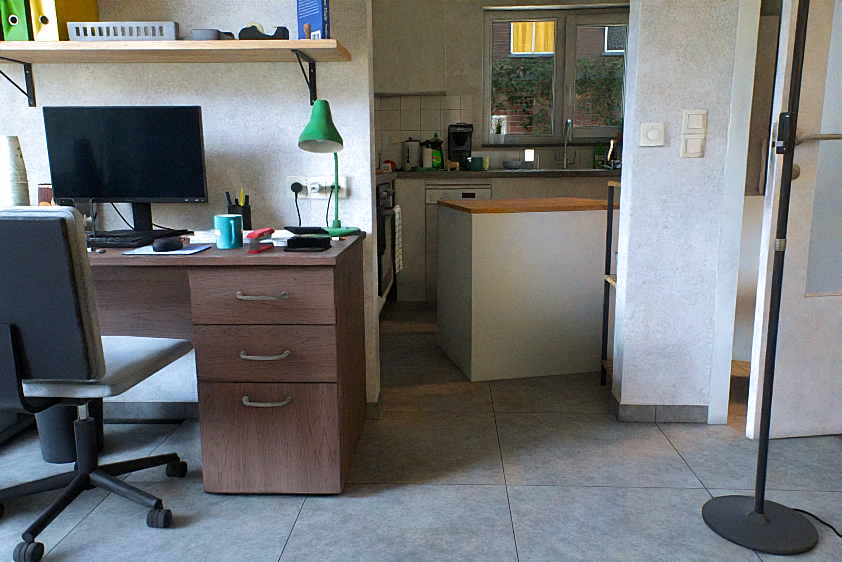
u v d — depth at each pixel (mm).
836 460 2258
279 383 1931
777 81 2206
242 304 1893
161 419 2655
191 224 2519
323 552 1746
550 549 1751
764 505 1932
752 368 2382
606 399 2822
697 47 2334
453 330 3310
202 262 1856
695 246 2457
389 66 4706
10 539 1835
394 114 5081
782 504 1975
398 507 1964
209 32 2133
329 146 2154
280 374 1926
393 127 5099
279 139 2449
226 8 2375
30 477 2187
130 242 2044
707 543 1778
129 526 1885
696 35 2327
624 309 2512
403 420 2613
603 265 3093
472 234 2926
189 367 2621
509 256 2982
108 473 1988
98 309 2405
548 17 5044
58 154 2314
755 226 2893
